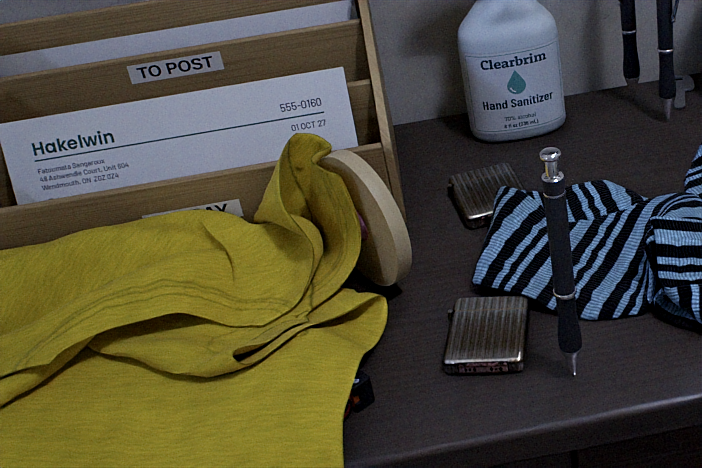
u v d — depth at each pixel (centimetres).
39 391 62.2
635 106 83.8
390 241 64.4
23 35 75.2
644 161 77.4
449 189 75.6
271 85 71.8
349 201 64.5
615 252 68.2
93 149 71.3
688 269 63.5
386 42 83.1
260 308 66.3
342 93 72.4
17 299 65.3
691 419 59.0
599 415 58.0
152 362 62.2
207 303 65.4
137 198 69.8
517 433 57.6
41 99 73.7
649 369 60.3
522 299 64.8
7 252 68.6
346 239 66.7
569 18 84.5
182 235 68.7
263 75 75.3
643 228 68.8
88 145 71.2
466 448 57.4
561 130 82.0
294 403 57.9
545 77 79.0
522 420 58.2
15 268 65.6
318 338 62.0
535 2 77.5
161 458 58.1
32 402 61.5
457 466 58.0
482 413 58.9
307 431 56.9
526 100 79.4
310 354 60.9
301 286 66.1
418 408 59.7
